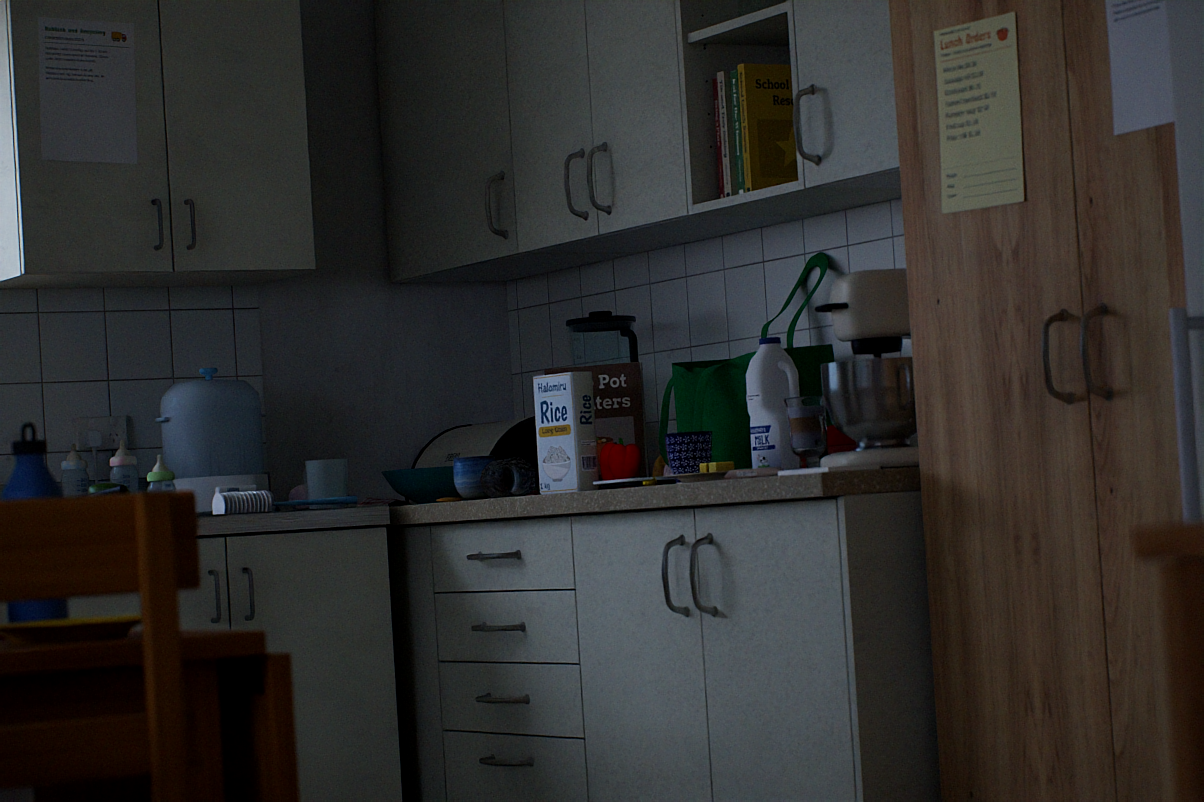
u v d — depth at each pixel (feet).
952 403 15.860
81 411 21.285
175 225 20.607
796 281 19.668
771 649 16.674
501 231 20.908
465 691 19.882
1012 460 15.435
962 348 15.769
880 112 17.044
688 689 17.448
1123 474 14.683
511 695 19.328
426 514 19.998
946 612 15.969
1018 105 15.285
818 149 17.592
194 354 21.749
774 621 16.638
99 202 20.339
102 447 21.226
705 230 19.950
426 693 20.380
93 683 10.217
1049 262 15.121
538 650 18.995
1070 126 14.953
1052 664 15.210
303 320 22.237
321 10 22.478
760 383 18.161
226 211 20.806
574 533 18.545
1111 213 14.694
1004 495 15.503
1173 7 13.037
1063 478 15.083
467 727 19.875
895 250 18.705
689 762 17.466
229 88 20.878
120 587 9.696
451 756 20.090
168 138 20.623
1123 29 14.562
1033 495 15.296
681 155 18.907
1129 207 14.576
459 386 22.859
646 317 21.328
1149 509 14.525
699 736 17.360
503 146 20.933
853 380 16.801
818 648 16.272
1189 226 12.996
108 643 10.086
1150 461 14.507
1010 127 15.347
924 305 16.045
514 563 19.232
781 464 18.042
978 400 15.665
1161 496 14.446
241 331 21.947
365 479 22.408
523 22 20.623
